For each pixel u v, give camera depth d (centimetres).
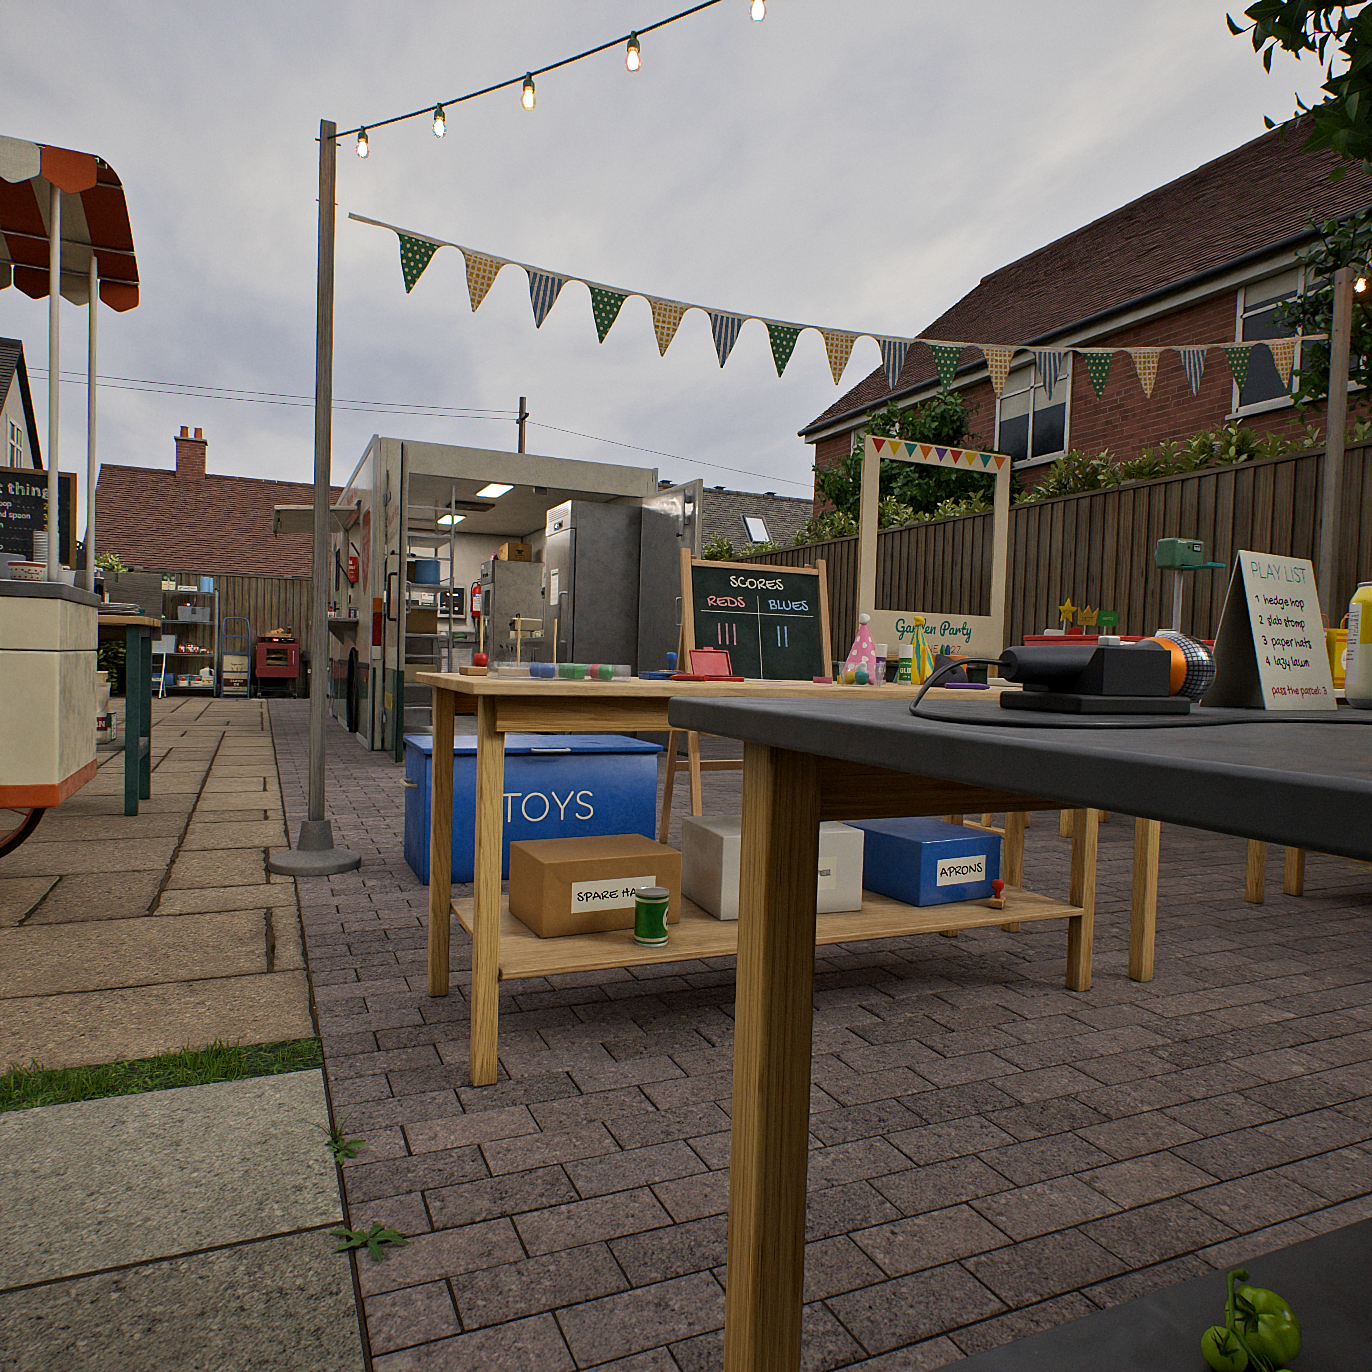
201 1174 133.2
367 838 376.9
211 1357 99.0
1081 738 37.5
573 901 185.2
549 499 883.0
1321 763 29.6
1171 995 222.1
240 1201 127.0
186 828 388.0
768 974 60.7
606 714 167.8
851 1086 168.2
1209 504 483.8
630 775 330.1
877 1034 192.2
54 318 248.8
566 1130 149.4
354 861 322.4
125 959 224.1
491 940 163.0
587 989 213.2
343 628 801.2
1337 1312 81.9
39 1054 171.3
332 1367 98.1
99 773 539.2
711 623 359.3
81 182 238.0
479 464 724.6
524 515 989.3
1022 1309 111.3
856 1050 183.9
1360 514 417.9
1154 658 60.5
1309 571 82.8
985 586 632.9
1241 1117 161.0
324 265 316.4
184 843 356.5
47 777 251.7
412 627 724.1
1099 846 406.9
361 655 758.5
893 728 43.7
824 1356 102.5
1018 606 604.9
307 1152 139.9
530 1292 111.2
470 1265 115.9
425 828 302.1
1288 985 230.7
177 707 1126.1
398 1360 100.0
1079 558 560.7
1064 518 572.2
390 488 678.4
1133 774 31.6
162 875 306.1
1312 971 243.3
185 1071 165.7
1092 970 237.5
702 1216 128.0
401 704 607.8
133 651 406.2
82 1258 114.3
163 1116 149.2
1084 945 220.5
